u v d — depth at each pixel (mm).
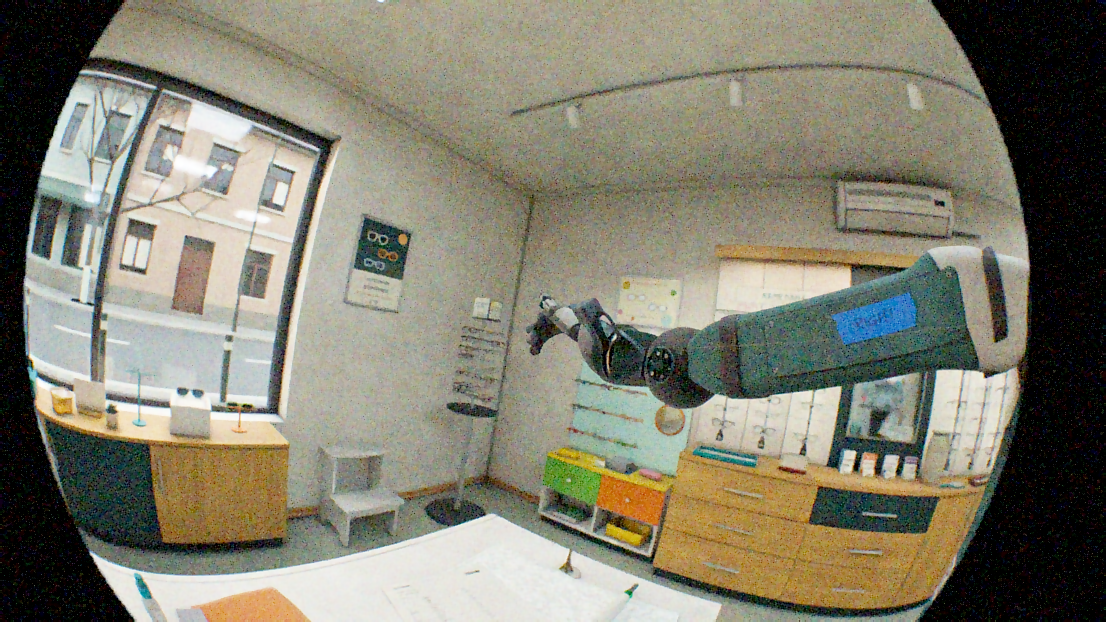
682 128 2039
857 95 1269
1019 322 81
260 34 1500
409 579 596
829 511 1499
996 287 107
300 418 2021
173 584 321
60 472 560
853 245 1965
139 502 1004
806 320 232
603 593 634
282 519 1600
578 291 3127
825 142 1727
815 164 1975
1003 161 744
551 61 1690
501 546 779
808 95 1427
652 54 1501
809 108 1514
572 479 2548
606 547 2365
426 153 2594
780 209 2285
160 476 1100
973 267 127
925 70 841
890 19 737
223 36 1385
